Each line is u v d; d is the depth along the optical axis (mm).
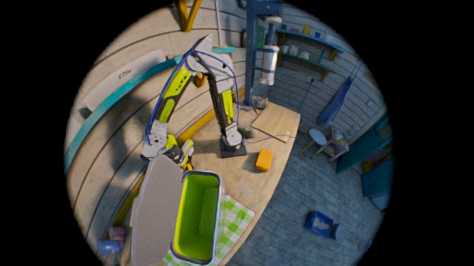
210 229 331
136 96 228
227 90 219
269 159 435
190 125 561
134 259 58
